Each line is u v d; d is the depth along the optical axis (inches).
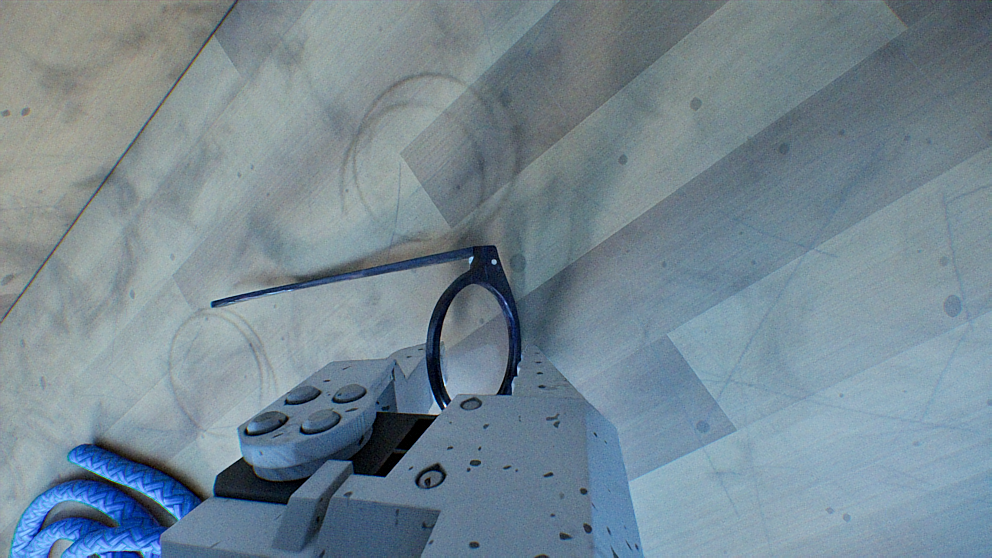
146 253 7.95
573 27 5.08
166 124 7.48
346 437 2.30
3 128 6.24
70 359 9.05
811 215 4.47
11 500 10.38
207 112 7.13
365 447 2.51
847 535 4.62
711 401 4.95
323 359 6.79
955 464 4.26
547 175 5.34
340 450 2.31
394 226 6.14
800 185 4.47
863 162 4.28
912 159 4.15
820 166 4.40
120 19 5.93
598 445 2.21
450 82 5.66
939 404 4.26
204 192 7.32
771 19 4.43
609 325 5.26
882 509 4.49
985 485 4.19
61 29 5.62
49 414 9.50
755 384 4.78
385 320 6.34
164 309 7.93
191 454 8.04
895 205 4.23
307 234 6.67
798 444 4.70
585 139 5.15
